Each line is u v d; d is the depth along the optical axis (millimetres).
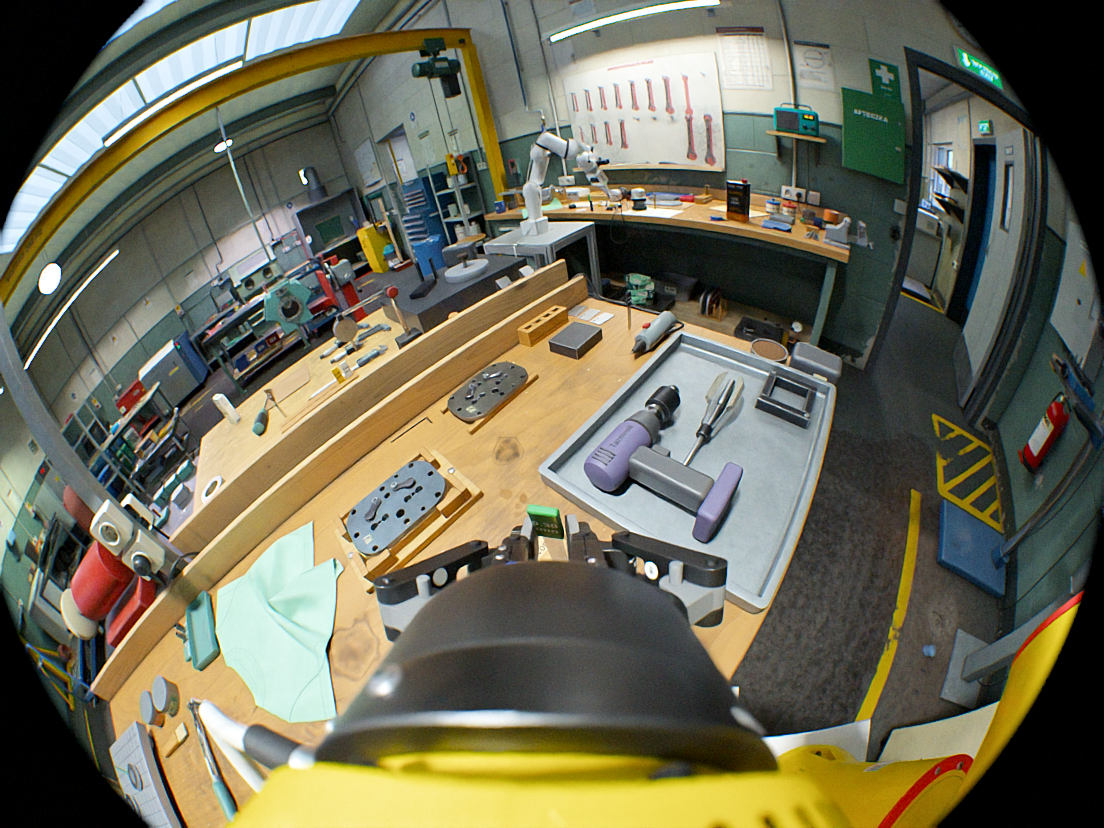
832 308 1605
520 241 1608
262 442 659
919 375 1450
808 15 507
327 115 4192
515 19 1525
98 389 2557
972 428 1002
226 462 633
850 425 1368
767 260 1776
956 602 524
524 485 500
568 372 687
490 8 1510
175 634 314
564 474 497
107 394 2767
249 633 340
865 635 686
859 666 617
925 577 694
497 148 2557
